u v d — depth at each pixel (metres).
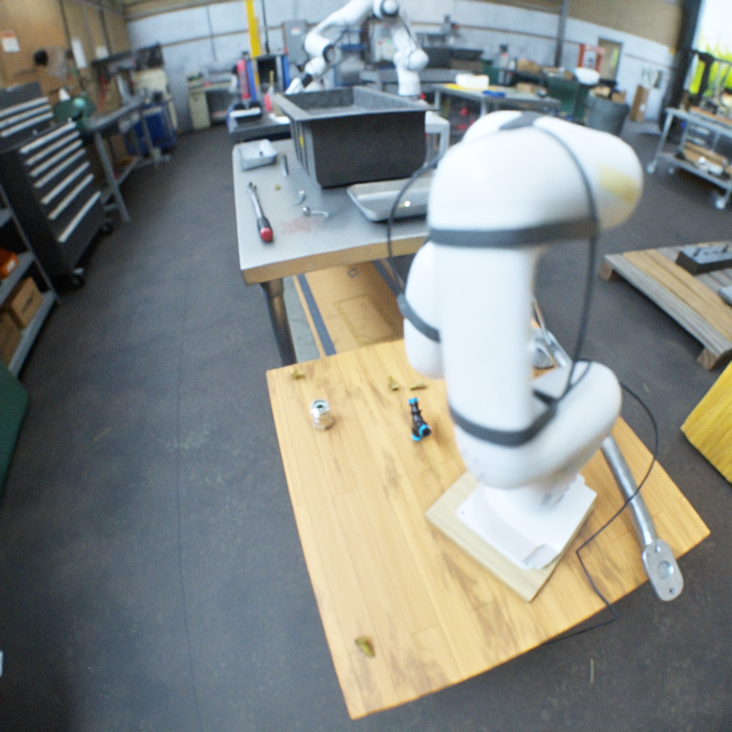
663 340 1.724
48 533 1.073
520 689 0.790
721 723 0.614
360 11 1.442
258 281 0.717
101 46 3.684
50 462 1.282
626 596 0.929
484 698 0.784
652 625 0.856
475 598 0.450
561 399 0.278
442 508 0.529
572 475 0.371
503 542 0.466
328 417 0.637
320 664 0.860
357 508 0.547
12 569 0.961
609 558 0.469
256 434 1.393
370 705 0.362
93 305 2.066
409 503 0.551
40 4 2.078
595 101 3.741
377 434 0.639
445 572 0.477
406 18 1.553
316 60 1.588
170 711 0.743
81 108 2.342
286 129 1.512
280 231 0.791
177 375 1.618
